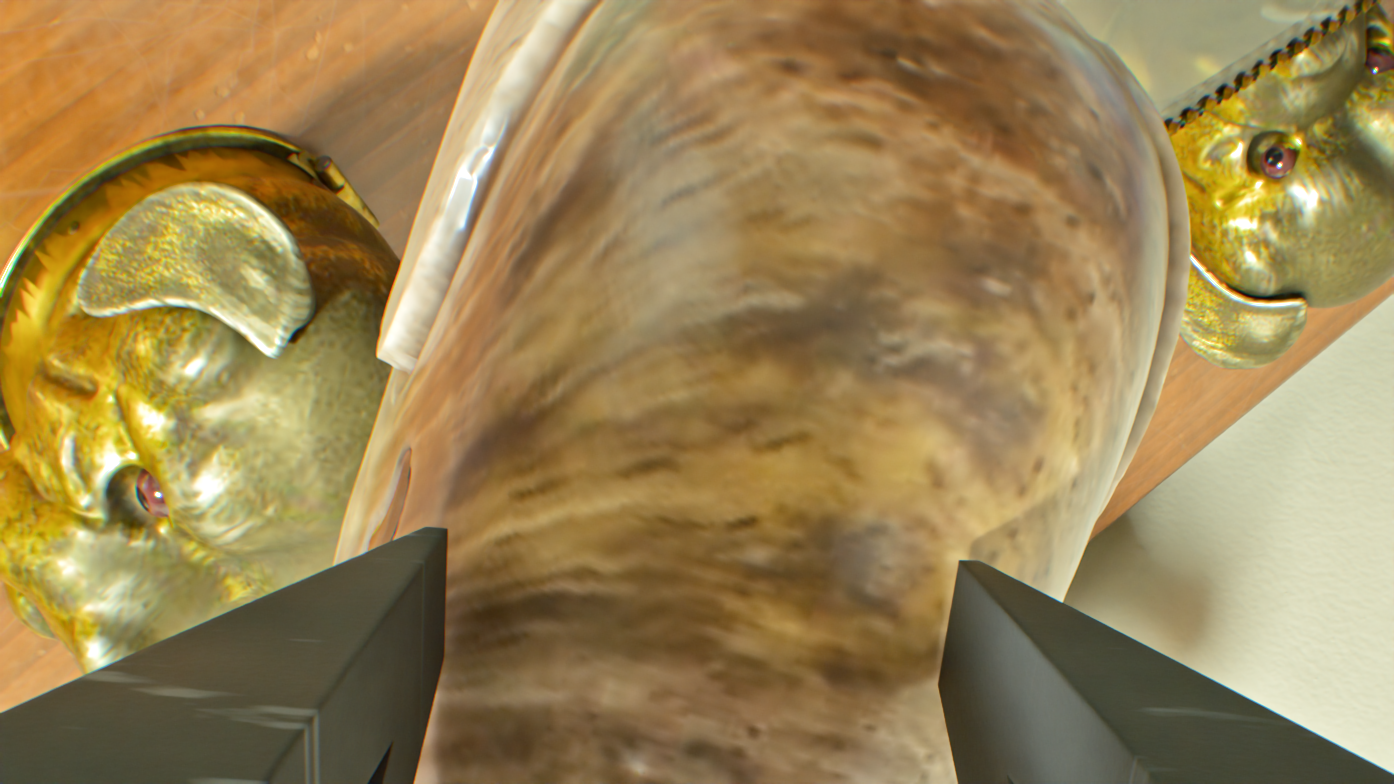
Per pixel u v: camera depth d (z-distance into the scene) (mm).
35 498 318
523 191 147
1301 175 438
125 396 307
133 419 308
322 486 310
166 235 295
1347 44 427
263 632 118
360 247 324
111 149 330
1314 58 418
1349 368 630
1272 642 583
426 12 352
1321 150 439
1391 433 613
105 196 330
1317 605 586
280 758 101
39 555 316
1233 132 437
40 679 385
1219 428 586
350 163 362
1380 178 442
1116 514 579
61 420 312
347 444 309
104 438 310
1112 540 616
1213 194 449
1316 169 437
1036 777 129
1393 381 623
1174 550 608
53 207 328
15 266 330
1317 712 567
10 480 320
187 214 293
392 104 360
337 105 353
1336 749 116
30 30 308
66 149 325
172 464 307
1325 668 574
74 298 322
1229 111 433
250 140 345
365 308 309
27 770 96
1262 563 598
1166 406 564
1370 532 595
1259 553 601
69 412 311
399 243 379
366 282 312
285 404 304
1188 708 120
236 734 103
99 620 319
